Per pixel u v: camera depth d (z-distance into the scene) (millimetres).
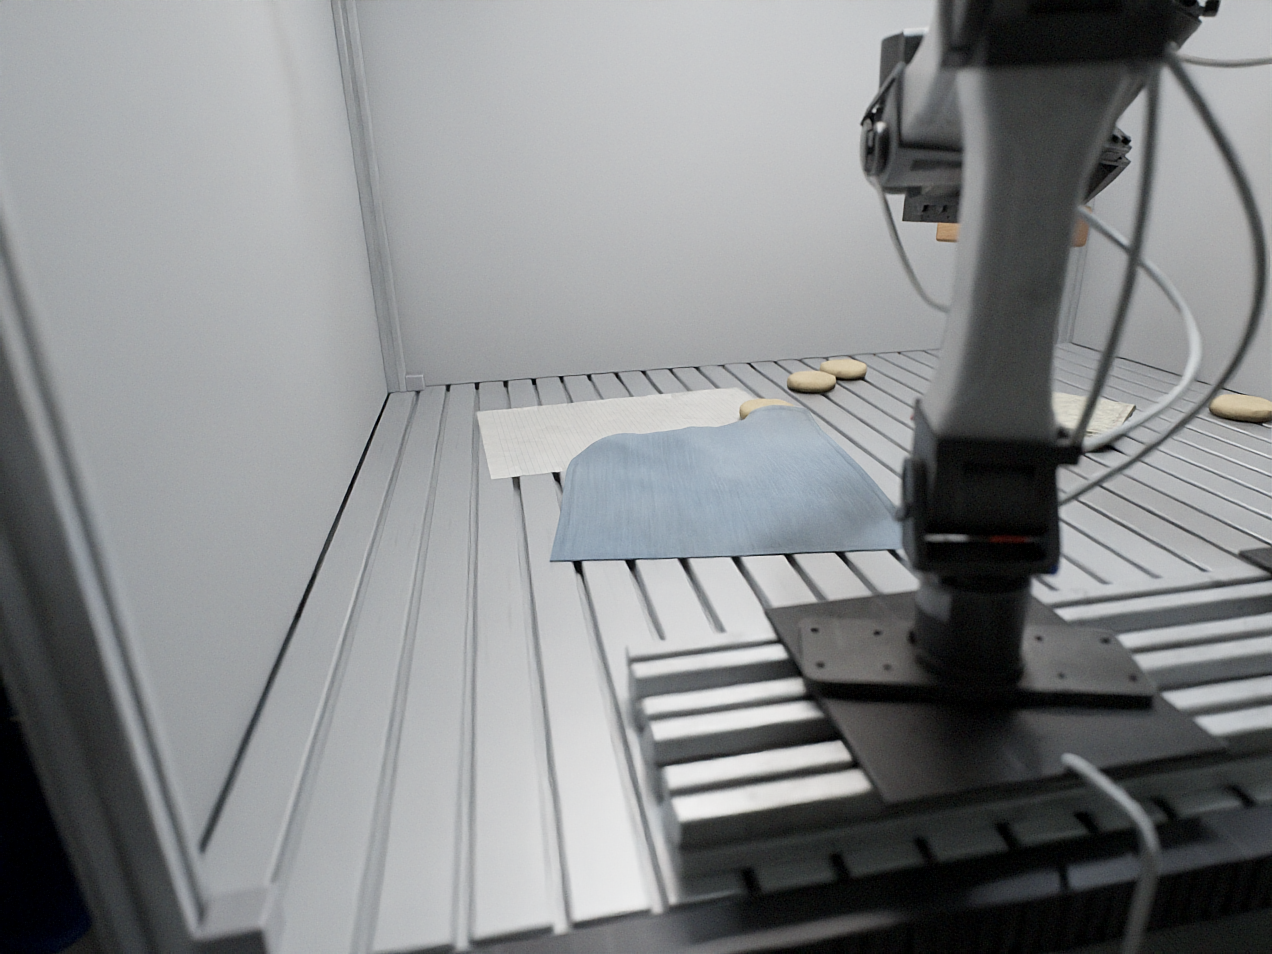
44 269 353
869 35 1332
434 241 1324
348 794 490
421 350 1381
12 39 345
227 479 556
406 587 730
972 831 449
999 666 478
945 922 407
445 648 636
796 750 455
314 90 983
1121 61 359
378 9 1199
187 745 453
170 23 529
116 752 328
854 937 399
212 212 577
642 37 1274
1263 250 411
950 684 480
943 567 470
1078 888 416
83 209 392
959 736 452
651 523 840
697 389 1330
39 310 292
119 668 325
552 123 1294
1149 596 609
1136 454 478
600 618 670
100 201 410
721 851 421
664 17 1270
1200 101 370
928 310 1519
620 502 894
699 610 678
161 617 436
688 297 1430
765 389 1317
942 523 472
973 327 428
